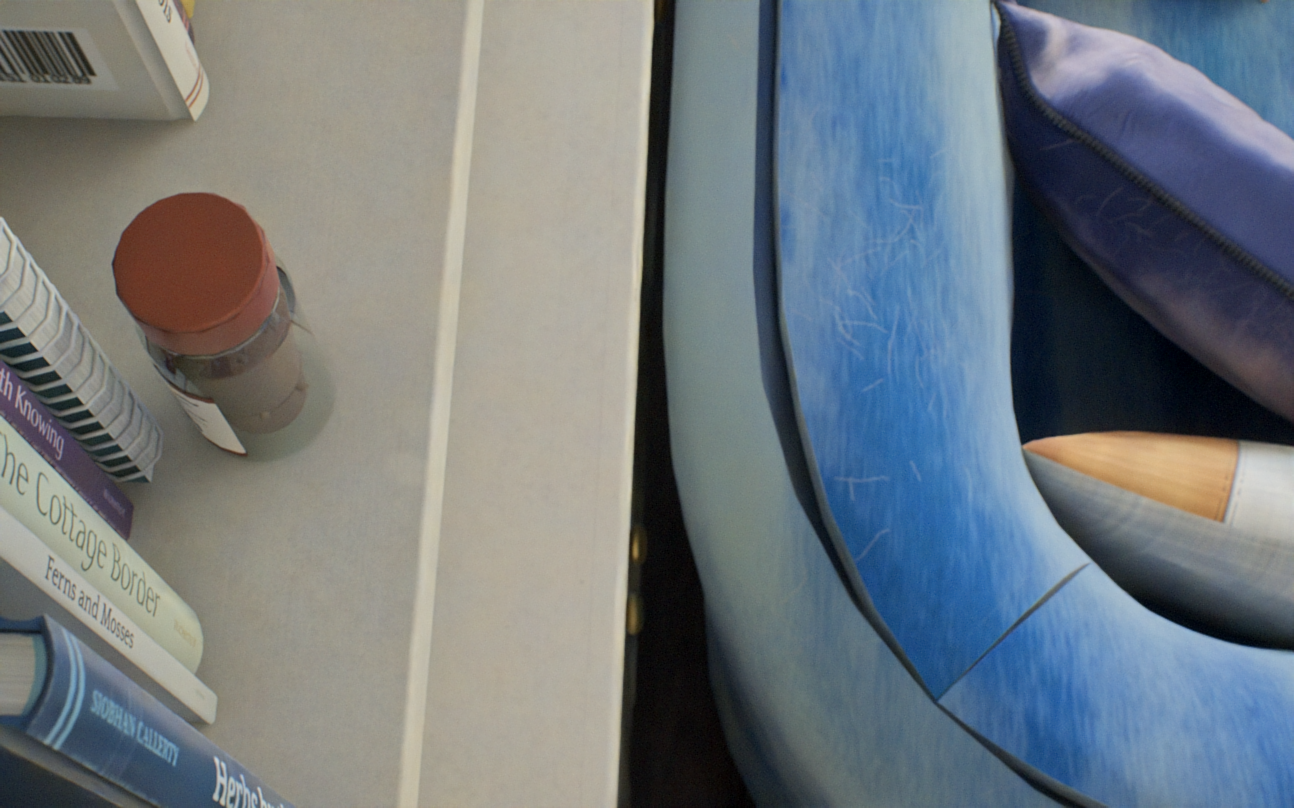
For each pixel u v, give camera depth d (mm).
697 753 1859
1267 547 1153
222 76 612
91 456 533
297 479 563
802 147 1097
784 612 1038
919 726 1002
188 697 508
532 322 950
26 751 279
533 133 988
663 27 2151
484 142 987
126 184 598
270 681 541
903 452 1041
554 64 1003
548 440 928
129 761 304
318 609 548
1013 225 1595
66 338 483
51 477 416
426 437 567
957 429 1072
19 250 440
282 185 597
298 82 610
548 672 887
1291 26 1656
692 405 1092
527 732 877
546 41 1008
